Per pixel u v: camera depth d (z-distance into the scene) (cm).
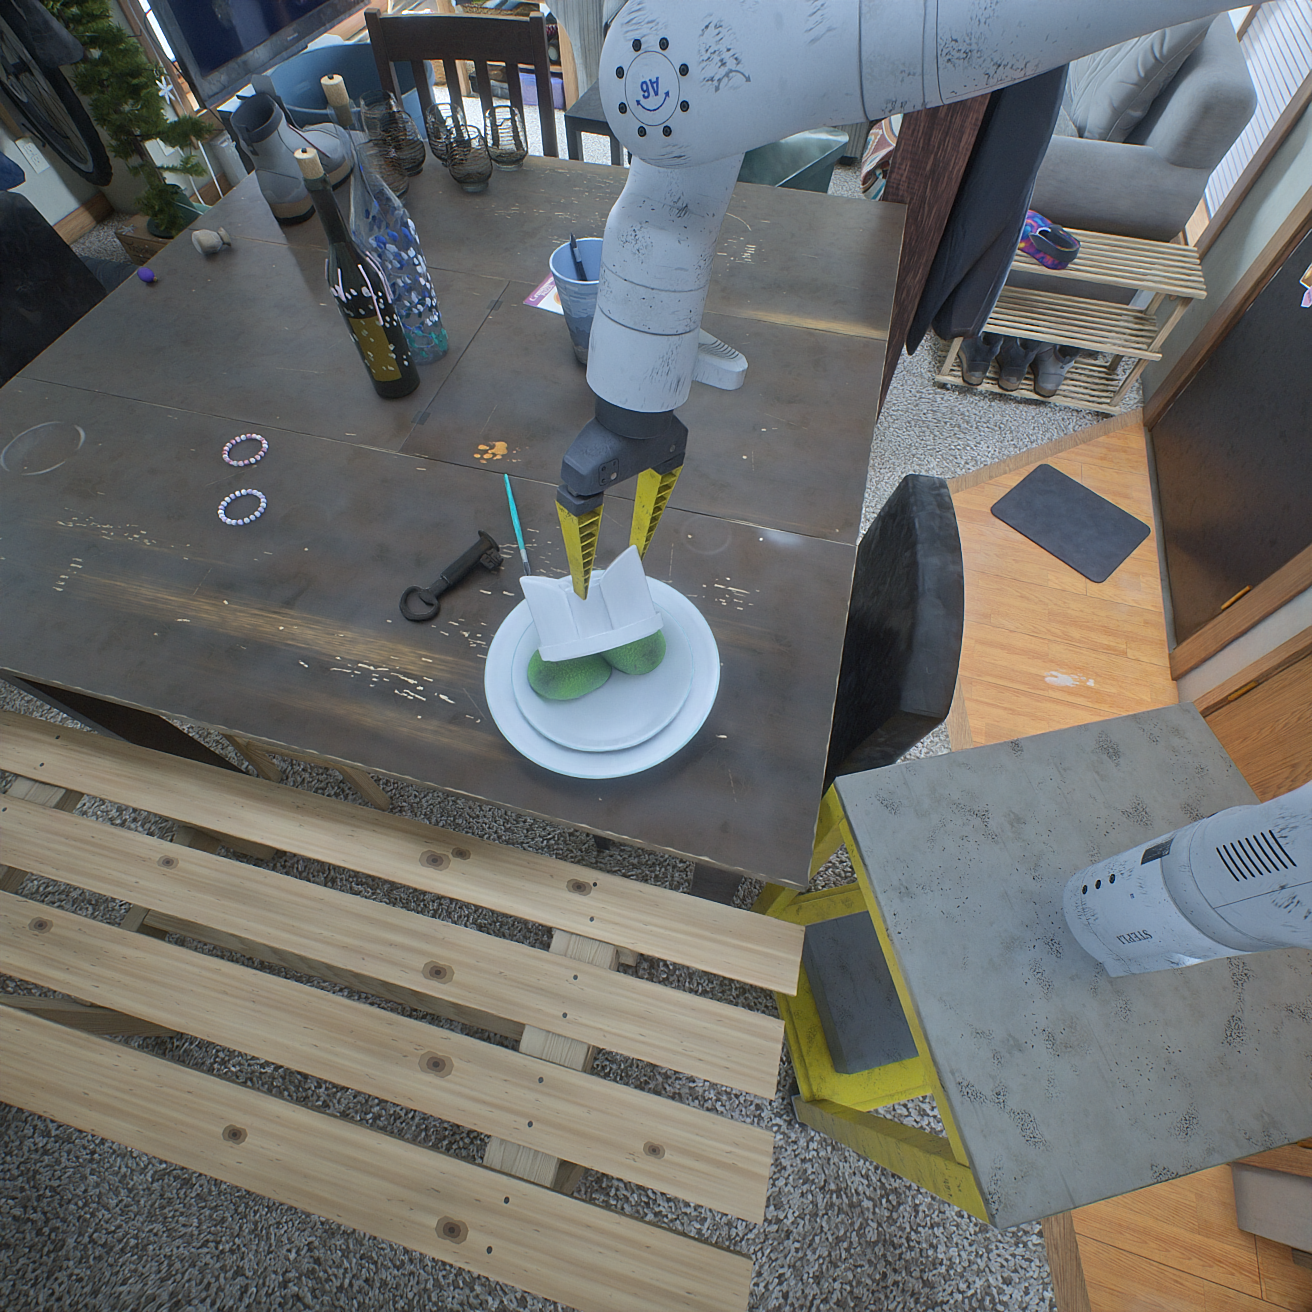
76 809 164.1
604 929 92.0
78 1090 82.7
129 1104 82.0
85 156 286.2
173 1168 128.4
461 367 107.9
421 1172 78.5
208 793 101.9
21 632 82.3
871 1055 110.1
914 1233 123.3
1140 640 188.0
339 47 227.4
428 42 153.5
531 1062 84.1
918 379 245.4
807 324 113.5
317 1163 79.0
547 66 153.7
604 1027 86.0
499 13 335.0
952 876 63.8
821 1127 106.3
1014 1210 51.2
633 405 44.7
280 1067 136.7
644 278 38.8
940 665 74.6
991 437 229.8
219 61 261.7
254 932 91.9
